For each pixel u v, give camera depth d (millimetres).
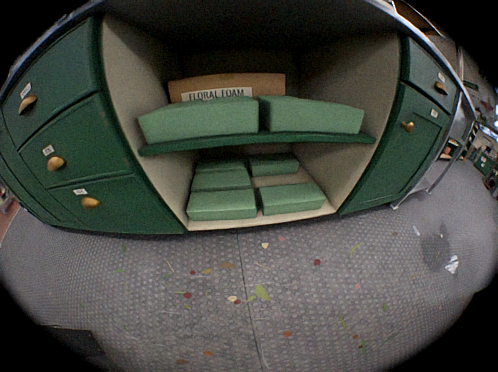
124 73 155
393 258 384
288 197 504
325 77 386
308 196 503
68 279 249
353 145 388
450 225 374
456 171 930
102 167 230
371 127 295
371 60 172
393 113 215
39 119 90
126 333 144
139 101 238
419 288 197
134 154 245
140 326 200
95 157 209
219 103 225
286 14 115
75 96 105
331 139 286
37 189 220
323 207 547
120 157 220
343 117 259
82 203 280
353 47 187
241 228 613
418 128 234
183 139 276
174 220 422
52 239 405
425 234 417
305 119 264
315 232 572
